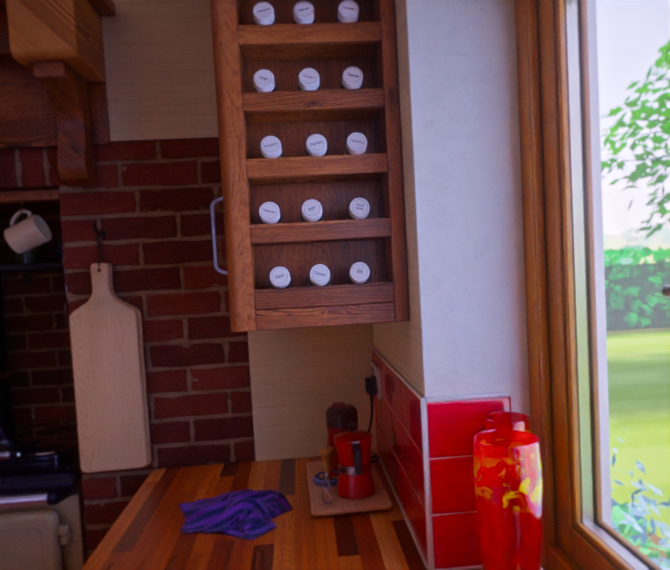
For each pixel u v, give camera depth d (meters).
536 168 0.930
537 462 0.991
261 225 1.061
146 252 1.611
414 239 1.012
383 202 1.148
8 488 1.632
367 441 1.309
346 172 1.067
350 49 1.115
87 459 1.573
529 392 1.008
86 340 1.559
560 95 0.870
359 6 1.142
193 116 1.600
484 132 0.986
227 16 1.037
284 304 1.070
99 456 1.577
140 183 1.602
